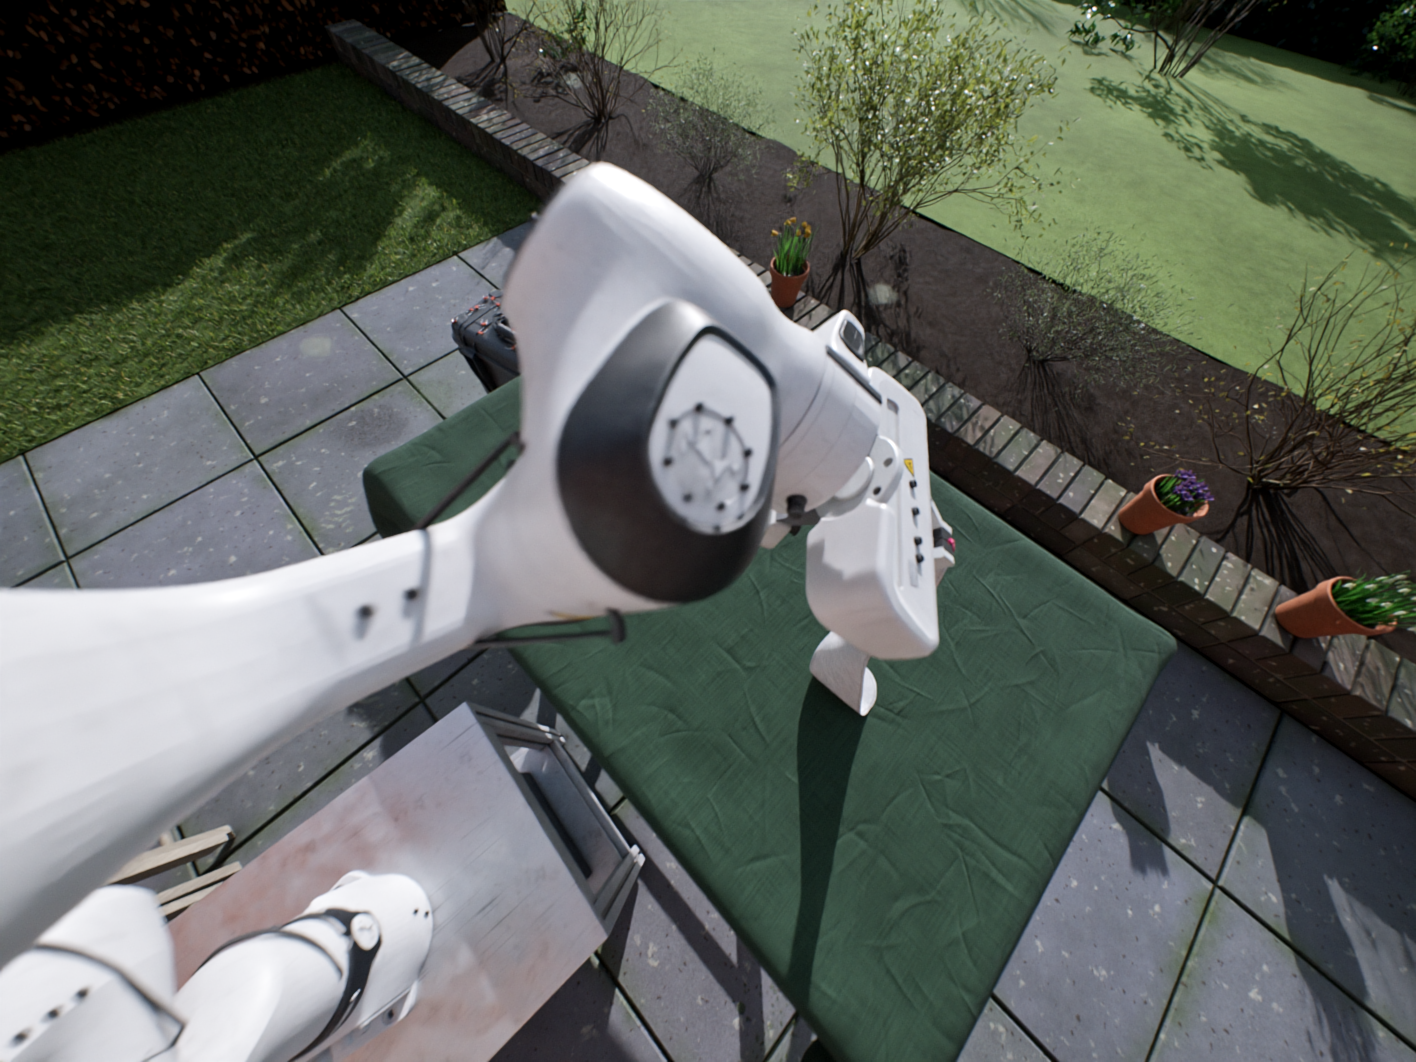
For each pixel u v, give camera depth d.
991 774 0.565
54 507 1.529
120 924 0.316
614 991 1.008
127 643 0.127
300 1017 0.401
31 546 1.461
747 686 0.607
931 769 0.566
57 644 0.112
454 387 1.809
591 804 1.048
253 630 0.160
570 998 1.001
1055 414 1.814
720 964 1.033
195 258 2.142
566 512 0.138
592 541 0.139
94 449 1.639
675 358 0.142
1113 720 0.591
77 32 2.483
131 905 0.328
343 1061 0.529
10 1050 0.244
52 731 0.102
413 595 0.196
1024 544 0.707
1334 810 1.198
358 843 0.625
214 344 1.888
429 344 1.917
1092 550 1.430
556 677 0.602
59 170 2.442
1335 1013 1.017
